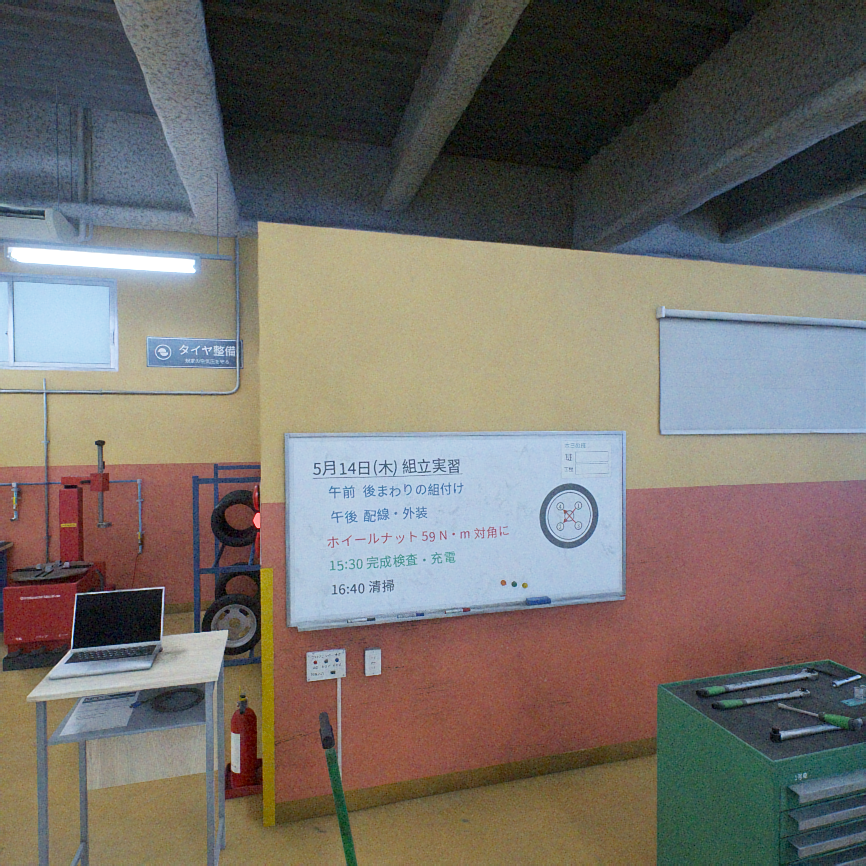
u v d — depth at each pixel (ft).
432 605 9.211
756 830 4.922
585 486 9.925
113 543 18.001
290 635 8.639
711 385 10.604
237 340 18.806
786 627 11.206
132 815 8.851
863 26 11.024
